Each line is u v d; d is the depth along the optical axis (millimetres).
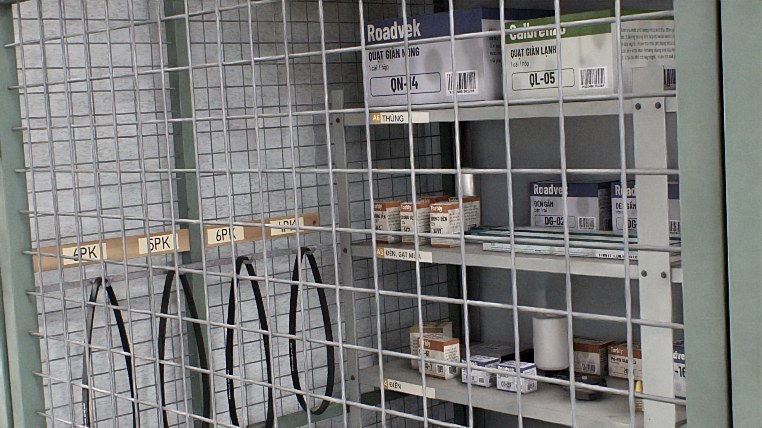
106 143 2665
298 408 2912
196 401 2706
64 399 2615
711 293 711
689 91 708
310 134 3064
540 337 2747
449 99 2704
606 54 2355
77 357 2633
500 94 2669
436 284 3222
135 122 1204
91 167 2642
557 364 2741
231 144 2897
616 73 2354
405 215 2833
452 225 2743
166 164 2773
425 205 2824
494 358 2734
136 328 2732
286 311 3028
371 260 3222
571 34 2422
